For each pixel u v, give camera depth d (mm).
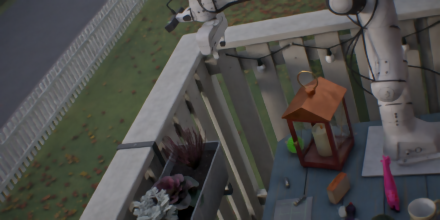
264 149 2620
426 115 2104
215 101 2447
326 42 2191
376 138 2083
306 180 2043
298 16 2254
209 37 1844
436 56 2105
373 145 2058
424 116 2104
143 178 1823
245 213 2633
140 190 1798
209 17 1856
